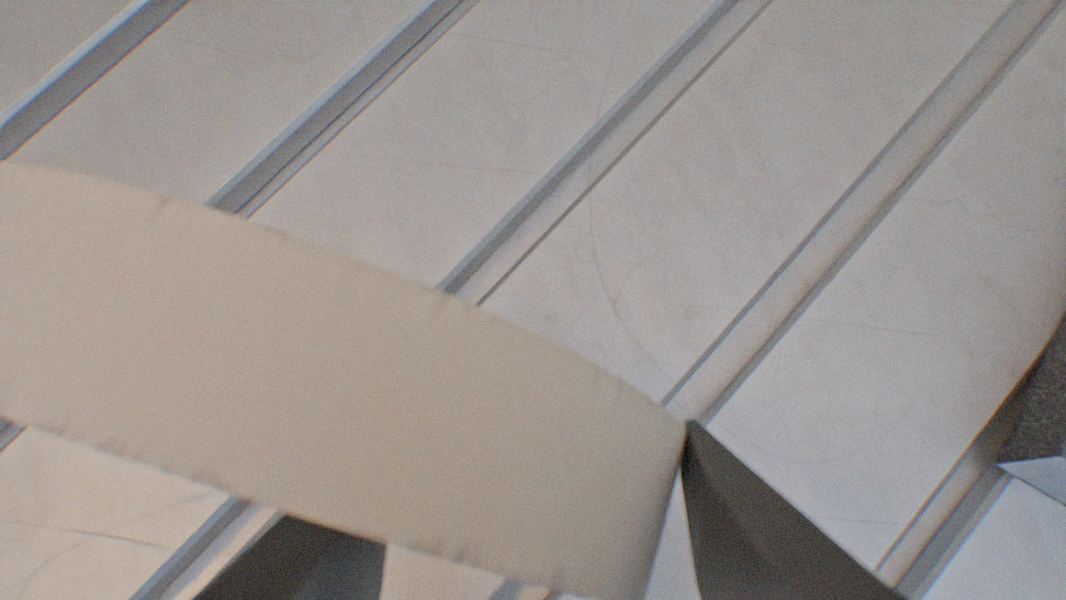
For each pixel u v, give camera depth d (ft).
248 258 0.247
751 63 0.673
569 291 0.624
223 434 0.235
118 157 0.660
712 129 0.658
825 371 0.605
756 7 0.731
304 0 0.696
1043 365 0.597
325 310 0.247
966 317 0.614
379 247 0.636
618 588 0.311
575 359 0.282
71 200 0.257
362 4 0.694
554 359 0.277
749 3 0.733
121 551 0.580
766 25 0.682
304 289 0.247
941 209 0.637
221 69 0.680
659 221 0.638
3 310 0.250
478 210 0.643
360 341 0.248
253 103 0.671
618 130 0.702
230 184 0.655
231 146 0.661
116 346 0.239
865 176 0.650
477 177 0.650
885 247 0.629
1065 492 0.556
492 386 0.263
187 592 0.609
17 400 0.238
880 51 0.674
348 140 0.661
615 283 0.625
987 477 0.606
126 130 0.666
